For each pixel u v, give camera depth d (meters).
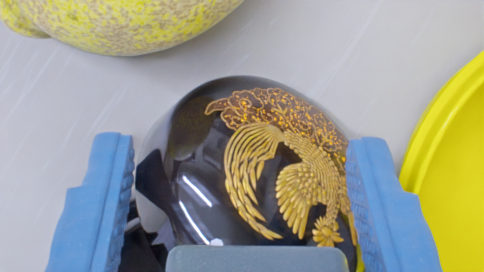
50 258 0.210
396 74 0.326
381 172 0.252
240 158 0.265
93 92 0.303
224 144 0.265
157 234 0.262
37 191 0.308
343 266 0.156
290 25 0.313
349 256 0.276
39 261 0.314
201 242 0.253
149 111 0.309
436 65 0.329
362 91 0.325
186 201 0.255
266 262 0.156
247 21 0.309
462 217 0.338
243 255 0.158
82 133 0.306
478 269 0.346
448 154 0.329
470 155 0.332
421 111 0.332
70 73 0.300
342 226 0.277
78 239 0.216
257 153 0.269
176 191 0.257
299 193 0.270
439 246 0.339
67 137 0.305
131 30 0.241
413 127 0.333
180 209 0.255
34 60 0.296
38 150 0.304
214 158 0.262
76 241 0.216
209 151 0.262
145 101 0.308
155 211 0.261
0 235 0.309
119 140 0.265
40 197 0.308
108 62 0.302
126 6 0.233
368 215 0.238
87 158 0.309
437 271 0.211
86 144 0.307
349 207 0.282
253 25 0.310
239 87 0.283
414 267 0.211
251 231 0.257
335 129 0.297
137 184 0.271
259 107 0.280
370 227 0.232
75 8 0.234
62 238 0.217
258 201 0.262
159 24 0.241
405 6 0.320
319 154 0.283
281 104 0.286
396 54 0.324
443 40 0.327
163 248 0.261
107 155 0.255
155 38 0.246
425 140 0.289
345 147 0.295
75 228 0.221
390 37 0.322
